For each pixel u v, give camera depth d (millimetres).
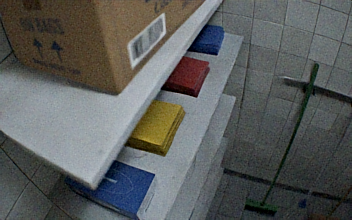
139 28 326
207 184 1492
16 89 360
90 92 339
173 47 404
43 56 351
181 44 410
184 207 997
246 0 1030
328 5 863
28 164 539
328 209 1760
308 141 1472
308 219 1733
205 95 872
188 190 1052
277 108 1400
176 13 417
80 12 252
